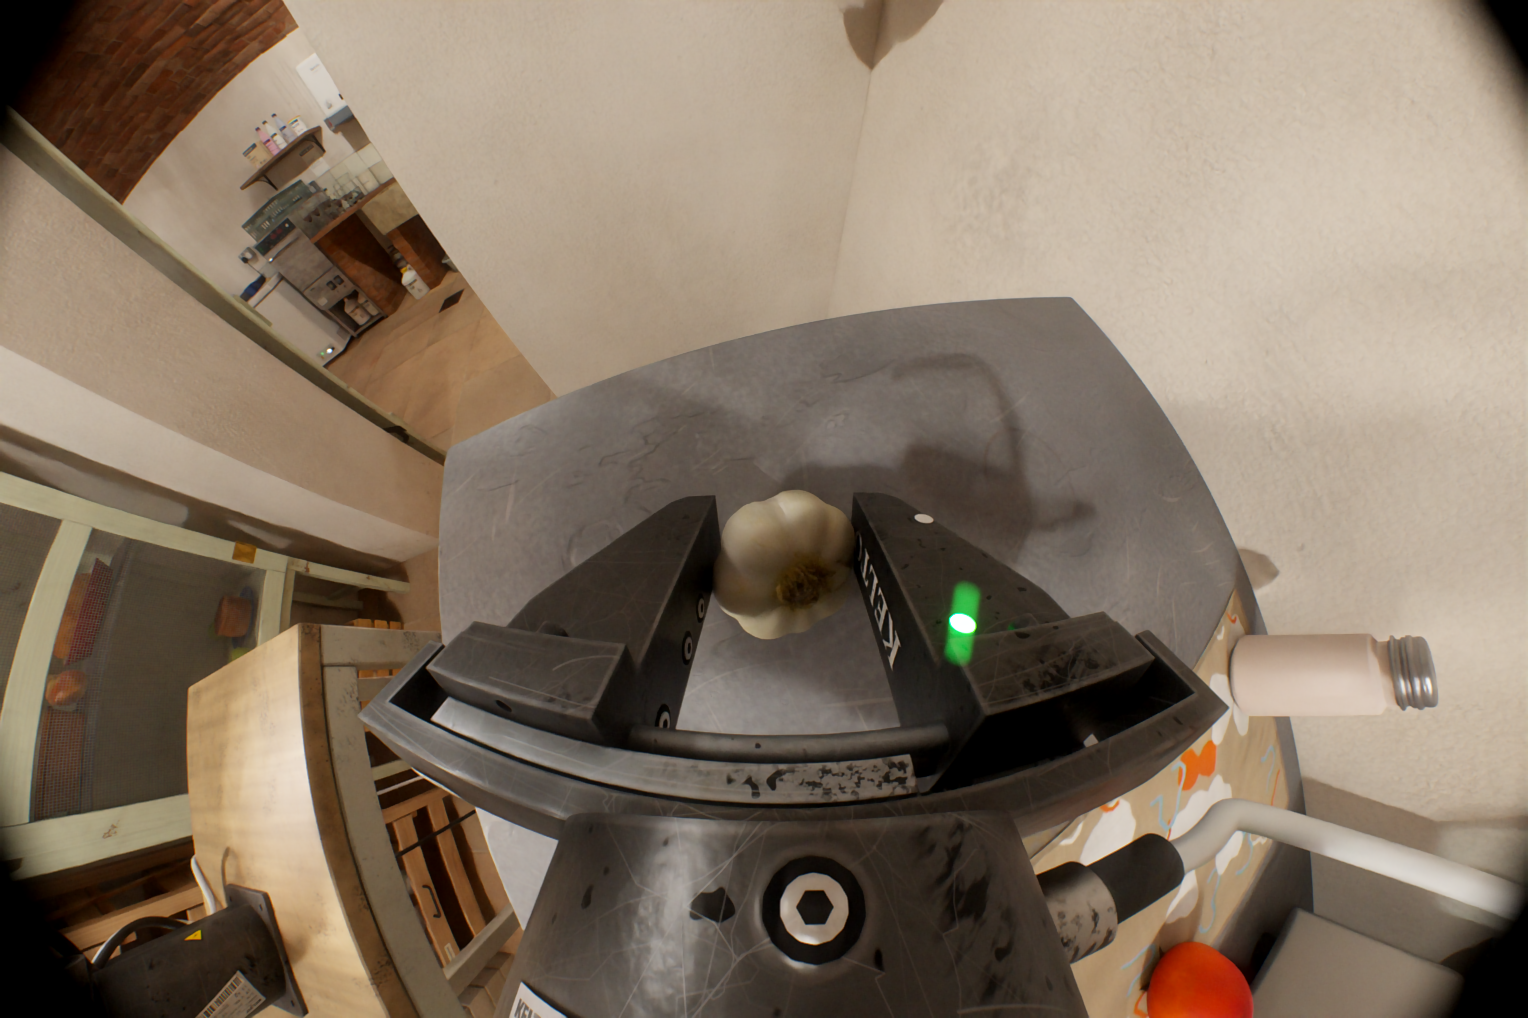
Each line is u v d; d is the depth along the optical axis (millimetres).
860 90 304
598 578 67
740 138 345
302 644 83
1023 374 171
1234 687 83
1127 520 134
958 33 156
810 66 264
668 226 441
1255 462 109
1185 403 156
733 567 90
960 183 279
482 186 257
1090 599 118
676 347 695
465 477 134
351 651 115
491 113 189
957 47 169
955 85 203
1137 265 155
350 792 70
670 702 56
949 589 60
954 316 188
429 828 520
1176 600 115
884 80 272
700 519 94
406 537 798
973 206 282
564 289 460
